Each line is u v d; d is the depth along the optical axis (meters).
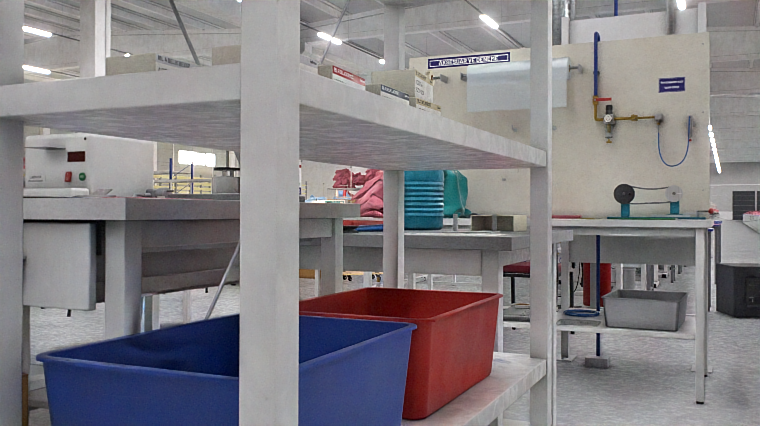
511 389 1.230
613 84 4.081
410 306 1.395
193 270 1.274
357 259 1.821
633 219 3.668
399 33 1.599
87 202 1.026
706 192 3.886
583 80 4.146
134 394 0.696
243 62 0.599
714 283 8.895
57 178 1.637
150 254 1.179
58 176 1.636
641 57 4.022
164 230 1.119
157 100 0.637
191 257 1.269
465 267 1.709
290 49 0.604
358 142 0.965
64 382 0.732
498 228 2.197
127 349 0.856
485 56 4.377
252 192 0.595
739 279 5.995
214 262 1.325
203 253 1.298
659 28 4.147
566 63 4.039
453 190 4.135
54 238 1.068
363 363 0.830
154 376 0.684
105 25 18.123
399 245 1.599
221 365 1.007
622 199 3.906
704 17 4.029
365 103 0.736
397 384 0.925
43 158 1.655
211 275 1.310
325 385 0.753
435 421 1.024
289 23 0.602
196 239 1.187
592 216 4.121
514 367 1.382
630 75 4.045
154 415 0.688
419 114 0.865
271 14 0.589
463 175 4.350
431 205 2.178
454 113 4.453
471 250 1.703
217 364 1.000
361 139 0.925
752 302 5.986
